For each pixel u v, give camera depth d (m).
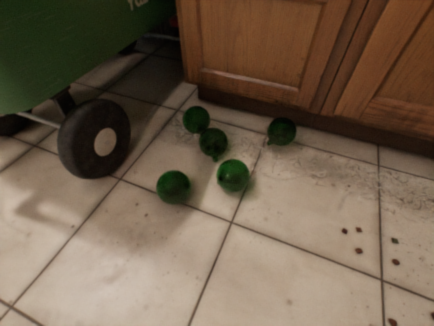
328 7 0.414
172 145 0.674
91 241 0.494
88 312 0.412
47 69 0.379
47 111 0.777
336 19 0.421
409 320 0.404
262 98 0.627
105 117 0.519
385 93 0.485
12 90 0.347
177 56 1.019
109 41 0.475
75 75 0.430
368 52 0.438
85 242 0.492
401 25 0.394
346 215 0.529
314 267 0.458
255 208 0.543
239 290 0.433
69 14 0.381
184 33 0.557
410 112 0.486
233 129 0.716
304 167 0.619
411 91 0.464
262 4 0.456
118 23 0.480
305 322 0.401
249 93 0.607
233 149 0.662
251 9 0.470
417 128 0.504
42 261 0.468
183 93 0.839
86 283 0.442
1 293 0.434
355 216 0.528
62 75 0.406
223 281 0.443
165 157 0.644
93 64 0.458
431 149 0.623
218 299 0.424
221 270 0.456
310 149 0.661
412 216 0.527
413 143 0.629
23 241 0.495
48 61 0.376
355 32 0.441
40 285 0.441
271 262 0.465
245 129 0.716
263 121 0.739
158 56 1.020
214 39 0.546
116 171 0.614
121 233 0.505
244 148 0.665
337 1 0.403
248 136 0.696
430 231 0.505
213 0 0.486
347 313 0.410
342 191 0.570
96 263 0.465
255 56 0.537
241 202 0.553
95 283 0.442
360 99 0.506
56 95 0.456
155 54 1.032
